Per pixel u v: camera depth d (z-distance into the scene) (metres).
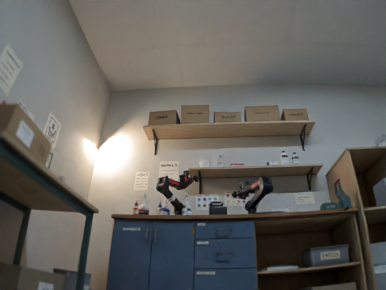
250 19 2.502
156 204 2.628
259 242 2.324
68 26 2.329
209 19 2.524
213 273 1.764
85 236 1.536
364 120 2.897
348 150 2.095
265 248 2.290
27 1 1.700
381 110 2.947
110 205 2.661
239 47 2.819
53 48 2.105
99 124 3.086
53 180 1.202
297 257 2.214
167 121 2.828
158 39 2.748
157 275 1.788
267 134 2.872
